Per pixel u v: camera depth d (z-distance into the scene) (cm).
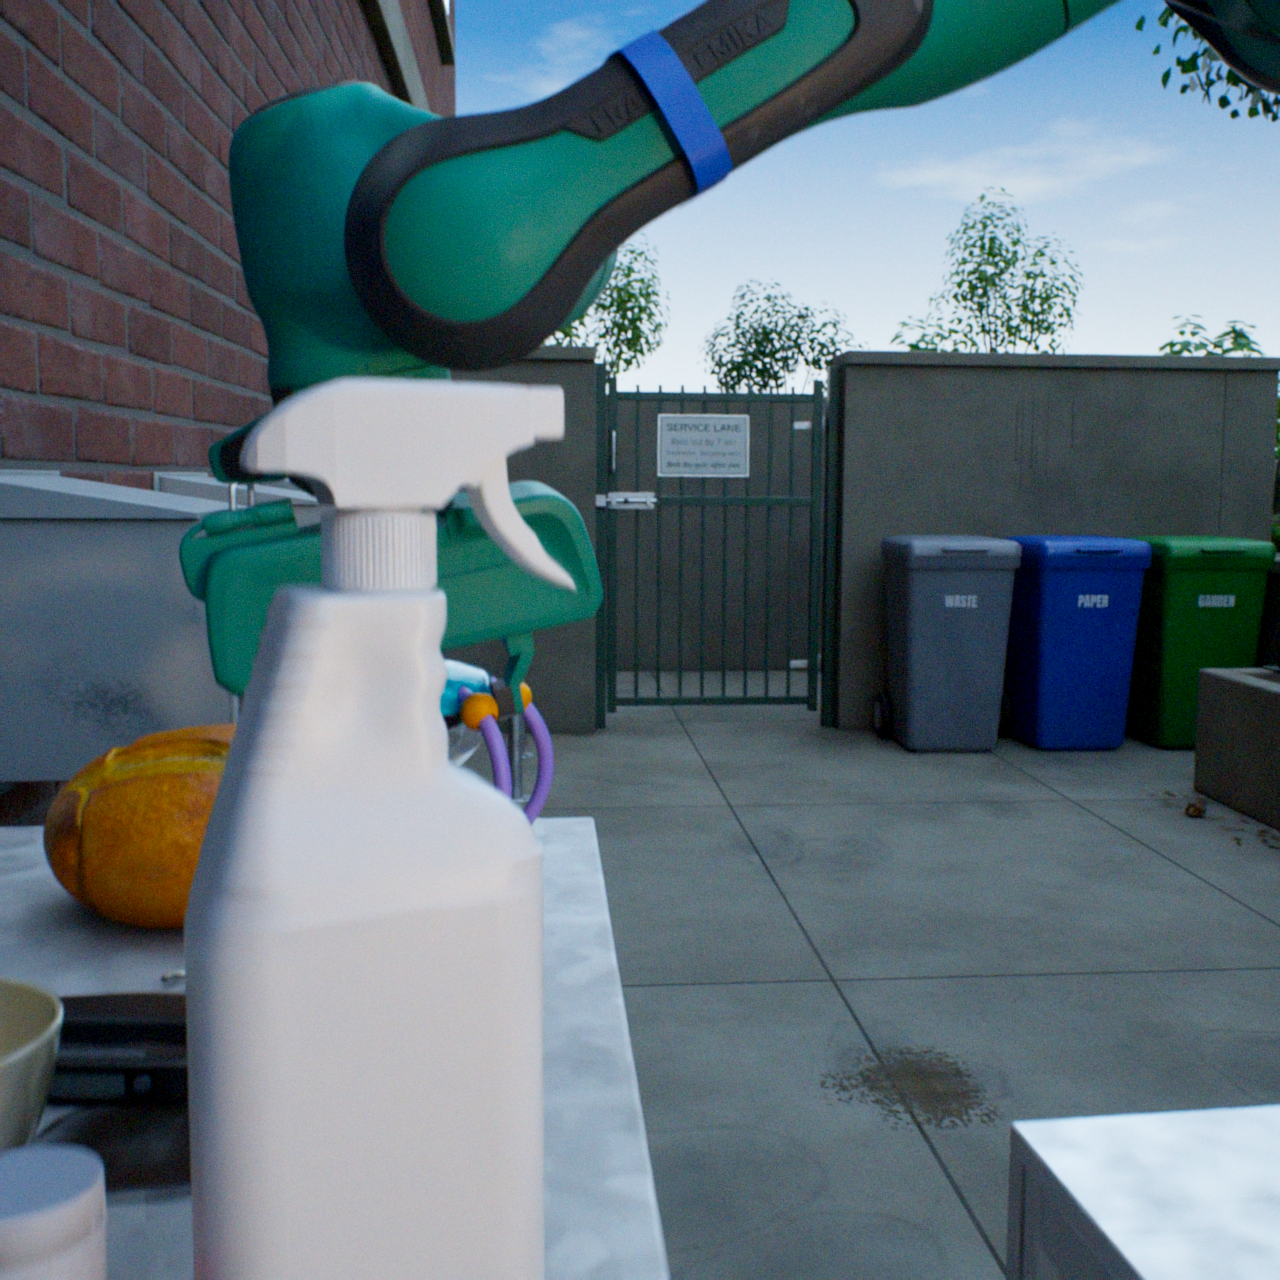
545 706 596.0
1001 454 603.4
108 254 172.6
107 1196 50.2
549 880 90.0
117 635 128.6
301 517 197.1
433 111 719.9
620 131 53.4
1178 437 610.0
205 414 223.0
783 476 786.8
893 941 330.1
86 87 164.8
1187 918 349.1
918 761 542.3
